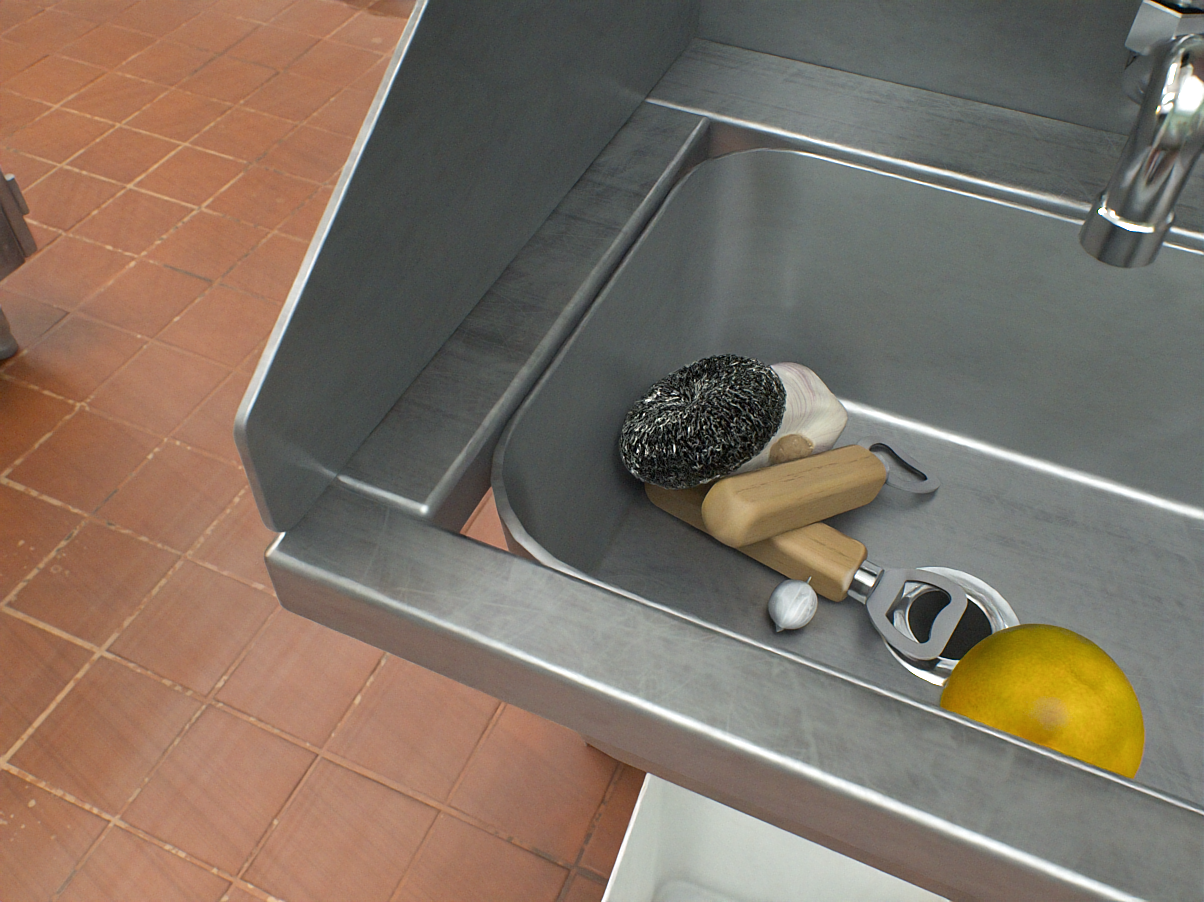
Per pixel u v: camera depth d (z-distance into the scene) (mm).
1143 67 349
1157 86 308
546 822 1139
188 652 1268
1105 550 492
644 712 283
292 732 1202
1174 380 472
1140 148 314
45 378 1576
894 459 527
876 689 293
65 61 2209
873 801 267
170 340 1639
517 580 308
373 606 305
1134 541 496
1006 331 490
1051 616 466
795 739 277
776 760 273
